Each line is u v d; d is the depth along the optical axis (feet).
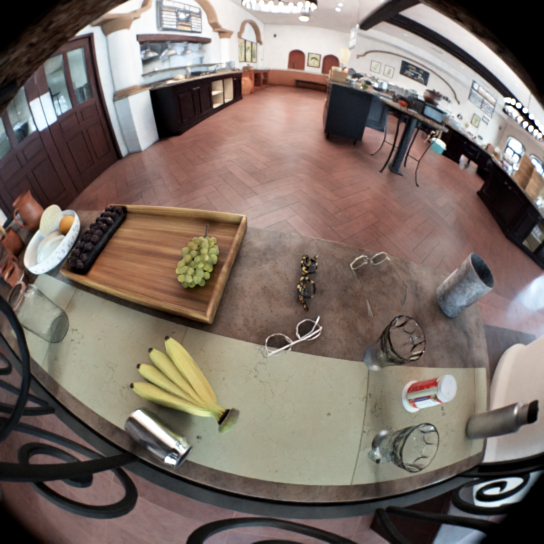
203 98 9.326
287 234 1.864
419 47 9.377
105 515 0.271
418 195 6.212
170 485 0.805
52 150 4.009
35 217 1.940
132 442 0.916
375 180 6.414
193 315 1.321
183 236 1.808
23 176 3.236
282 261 1.694
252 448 0.964
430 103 3.819
